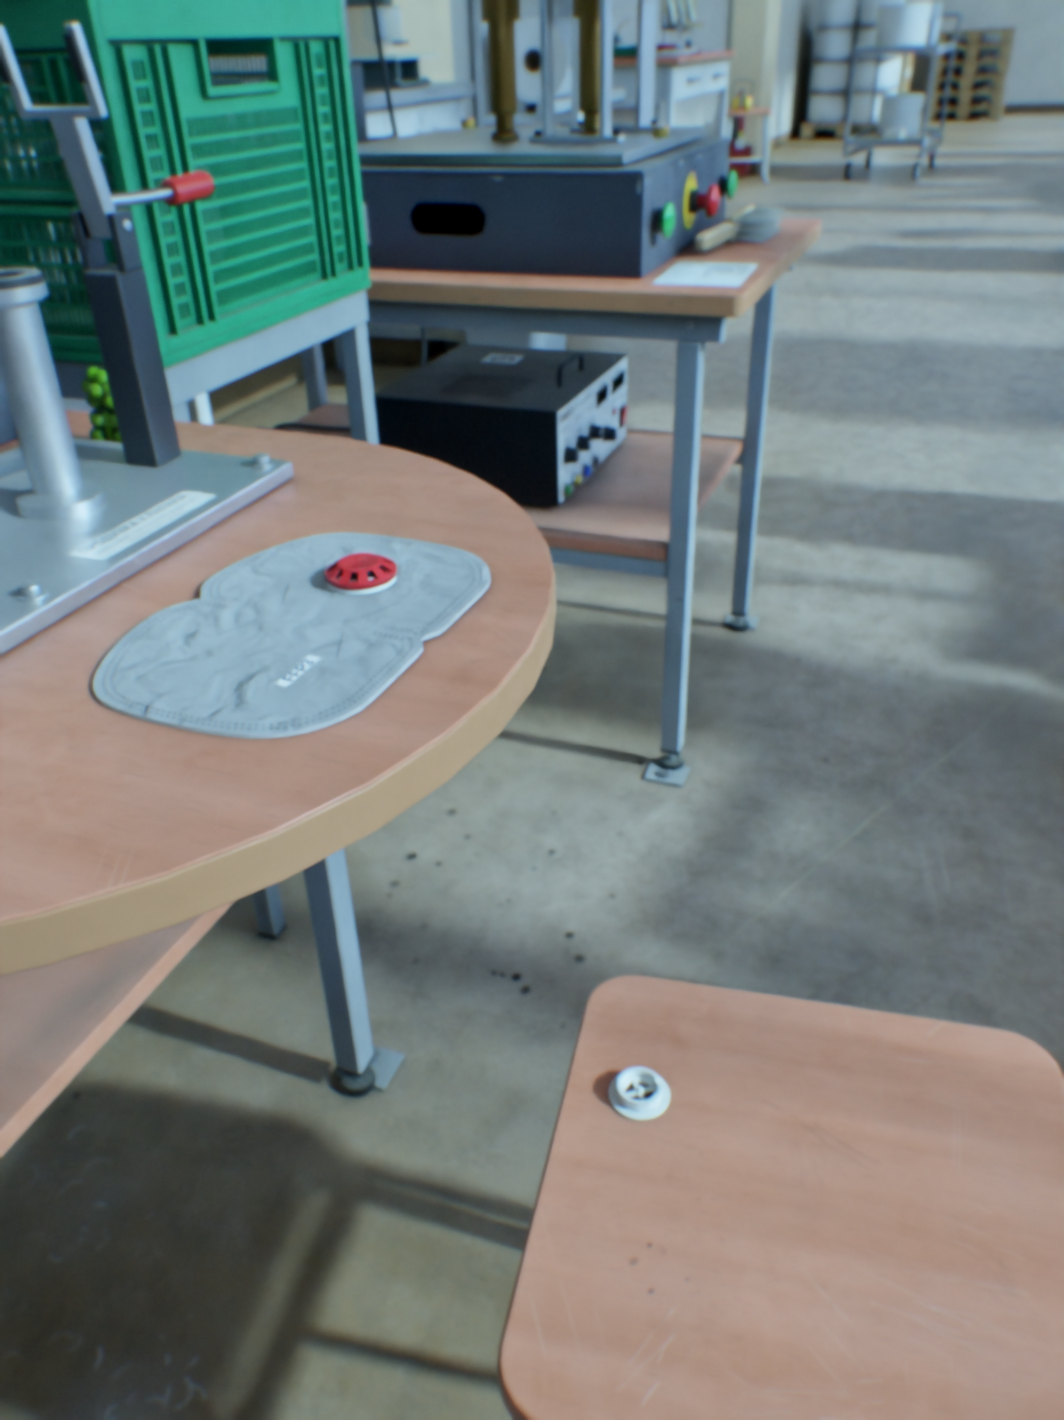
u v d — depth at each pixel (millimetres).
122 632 576
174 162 986
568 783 1661
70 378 1064
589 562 1556
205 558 656
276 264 1165
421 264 1459
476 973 1328
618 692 1888
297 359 3687
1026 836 1520
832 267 5176
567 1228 648
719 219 1692
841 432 3066
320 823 440
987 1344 585
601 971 1324
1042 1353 581
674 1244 637
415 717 494
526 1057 1216
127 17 906
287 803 440
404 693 512
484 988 1306
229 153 1065
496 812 1604
